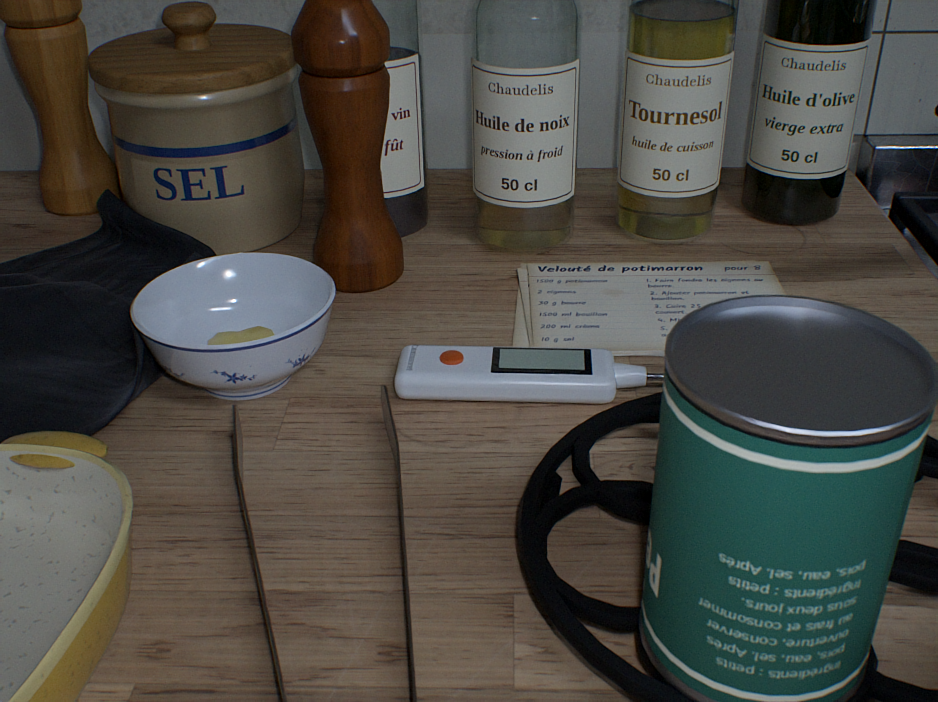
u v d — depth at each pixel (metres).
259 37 0.644
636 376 0.498
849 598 0.285
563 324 0.558
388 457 0.463
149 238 0.641
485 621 0.376
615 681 0.330
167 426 0.487
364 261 0.589
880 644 0.363
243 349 0.463
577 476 0.419
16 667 0.352
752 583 0.283
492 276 0.617
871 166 0.737
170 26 0.608
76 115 0.684
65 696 0.334
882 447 0.257
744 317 0.309
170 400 0.507
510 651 0.363
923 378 0.278
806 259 0.630
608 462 0.457
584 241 0.658
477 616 0.378
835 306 0.309
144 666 0.360
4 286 0.578
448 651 0.364
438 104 0.754
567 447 0.433
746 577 0.283
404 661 0.360
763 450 0.260
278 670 0.334
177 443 0.475
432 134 0.766
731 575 0.285
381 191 0.590
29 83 0.665
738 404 0.269
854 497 0.264
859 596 0.287
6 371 0.514
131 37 0.650
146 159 0.610
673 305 0.575
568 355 0.504
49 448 0.411
